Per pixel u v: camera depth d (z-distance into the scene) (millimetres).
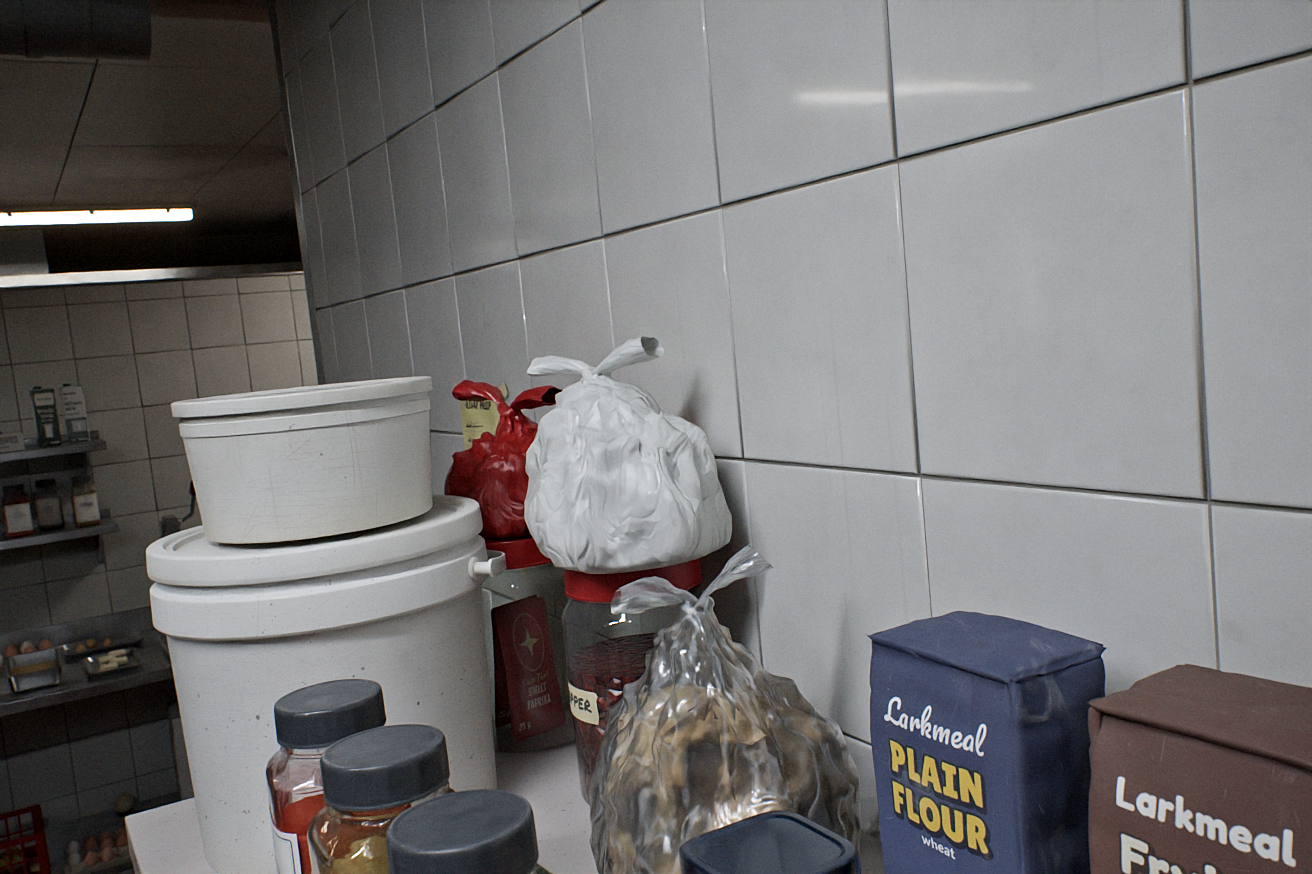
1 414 4170
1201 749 473
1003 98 643
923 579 754
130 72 3255
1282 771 446
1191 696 503
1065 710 570
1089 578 636
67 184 4978
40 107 3570
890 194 731
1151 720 487
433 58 1383
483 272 1340
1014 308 656
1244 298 537
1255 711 475
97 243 6991
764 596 918
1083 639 596
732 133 871
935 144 692
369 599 829
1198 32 540
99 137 4084
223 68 3303
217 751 852
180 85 3449
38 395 4035
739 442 920
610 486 852
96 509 4123
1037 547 665
